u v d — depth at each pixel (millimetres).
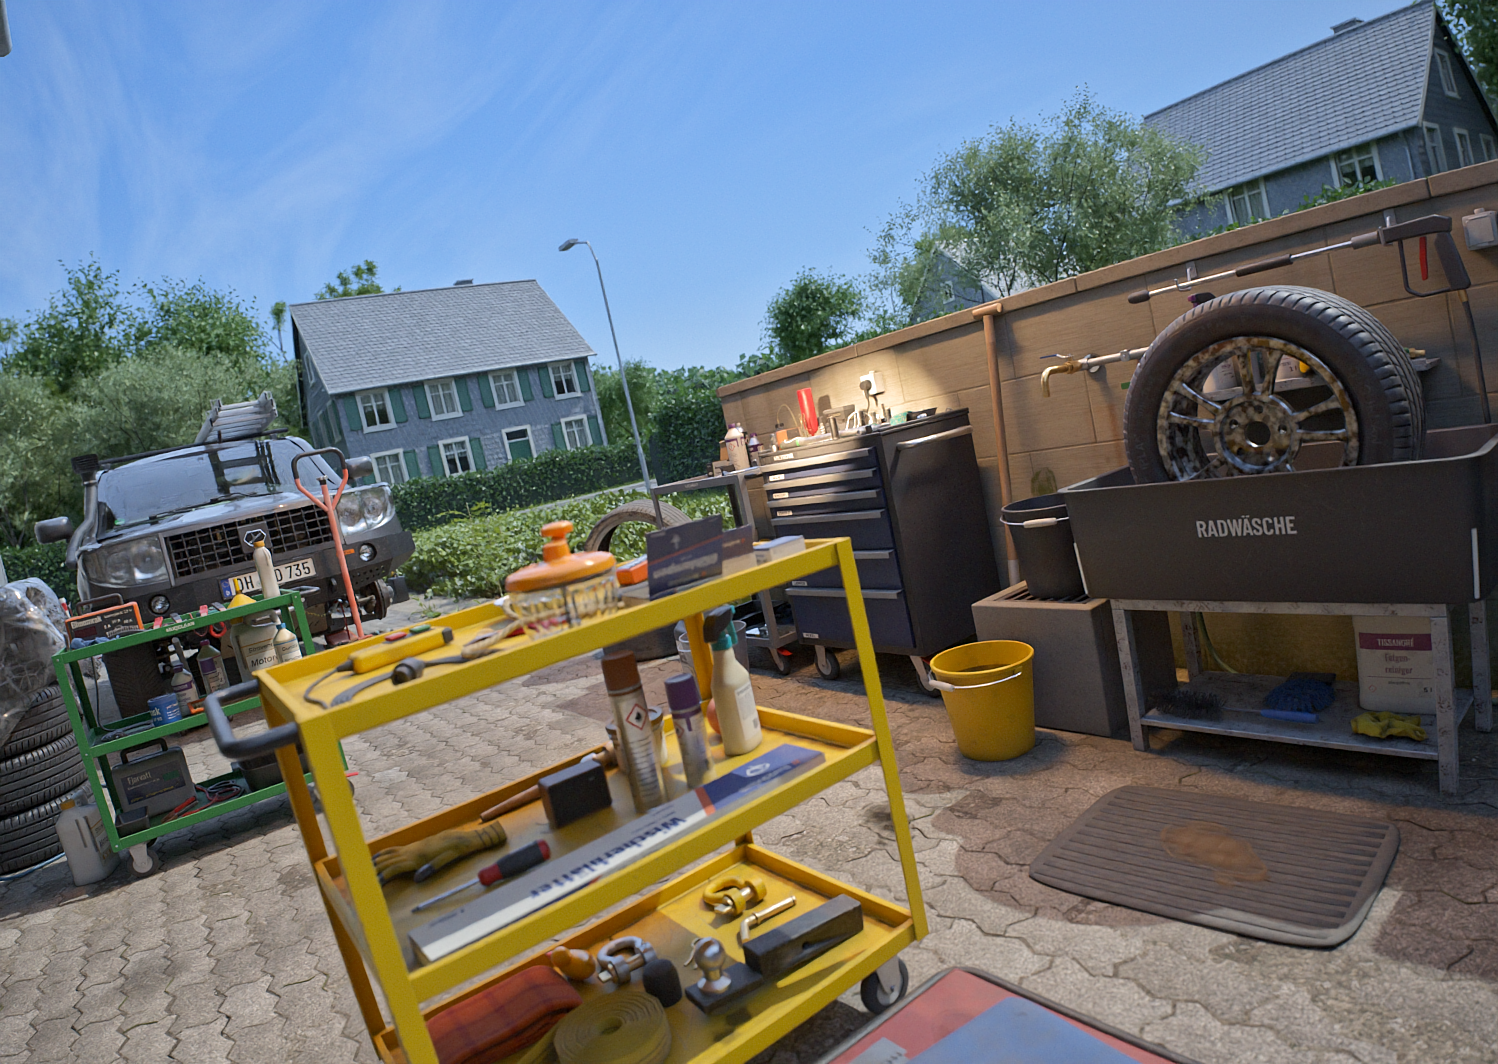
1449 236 1707
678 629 3676
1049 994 1332
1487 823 1406
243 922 2210
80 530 5302
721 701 1465
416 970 988
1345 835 1513
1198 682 2221
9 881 2829
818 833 2082
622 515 4348
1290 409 1733
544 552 1137
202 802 2954
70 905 2519
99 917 2391
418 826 1391
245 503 5004
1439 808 1505
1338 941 1238
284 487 6391
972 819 1977
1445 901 1251
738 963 1345
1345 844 1486
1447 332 1819
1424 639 1683
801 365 3640
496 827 1332
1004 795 2056
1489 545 1438
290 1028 1665
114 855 2814
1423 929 1209
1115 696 2245
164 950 2109
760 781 1266
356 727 899
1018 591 2545
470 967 953
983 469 3024
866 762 1313
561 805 1331
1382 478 1512
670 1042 1229
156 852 2901
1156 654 2374
